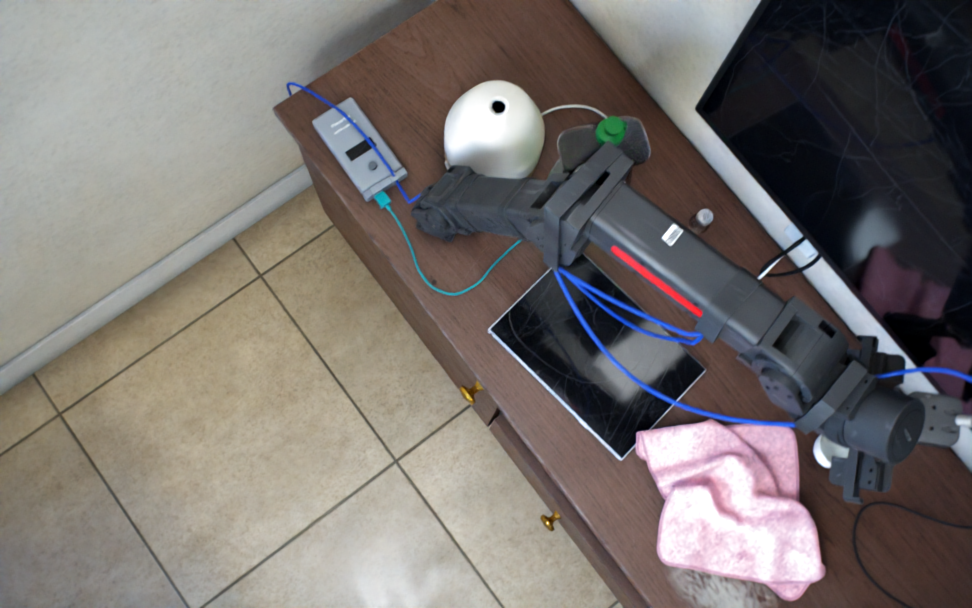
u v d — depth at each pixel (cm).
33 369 166.8
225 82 130.0
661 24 112.7
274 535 163.5
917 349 88.2
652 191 122.7
